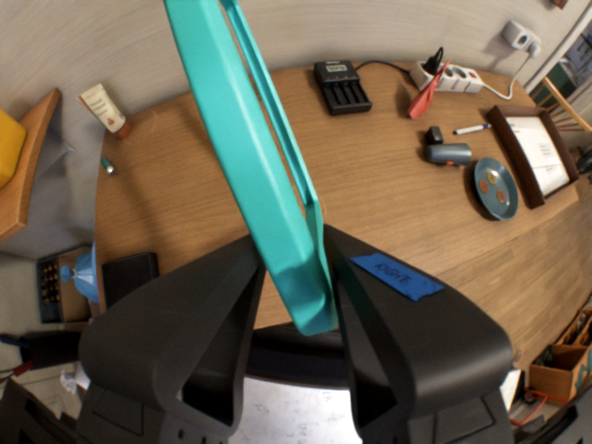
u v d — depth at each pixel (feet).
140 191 1.129
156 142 1.208
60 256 3.024
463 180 1.164
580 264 3.736
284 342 2.855
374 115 1.256
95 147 1.428
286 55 1.284
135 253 1.044
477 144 1.236
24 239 2.081
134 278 0.955
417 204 1.121
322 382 1.191
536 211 1.127
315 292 0.249
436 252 1.060
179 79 1.218
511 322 3.484
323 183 1.142
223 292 0.173
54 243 2.664
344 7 0.977
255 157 0.209
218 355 0.203
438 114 1.282
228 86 0.189
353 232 1.083
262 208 0.224
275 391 1.080
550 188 1.158
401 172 1.164
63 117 0.994
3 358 1.223
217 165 1.164
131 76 1.032
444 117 1.278
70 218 2.224
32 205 1.581
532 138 1.257
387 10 0.999
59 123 1.013
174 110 1.268
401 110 1.275
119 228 1.075
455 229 1.090
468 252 1.059
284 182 0.230
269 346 2.677
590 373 1.533
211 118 0.198
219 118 0.198
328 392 1.080
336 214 1.103
